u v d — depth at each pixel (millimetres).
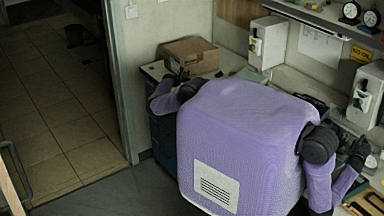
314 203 1284
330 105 2014
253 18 2436
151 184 2912
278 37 2213
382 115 1687
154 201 2767
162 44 2695
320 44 2063
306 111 1221
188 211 2682
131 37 2520
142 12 2476
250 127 1143
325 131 1145
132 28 2491
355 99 1708
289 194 1280
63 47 5083
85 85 4201
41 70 4538
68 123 3603
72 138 3408
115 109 3786
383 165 1725
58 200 2782
